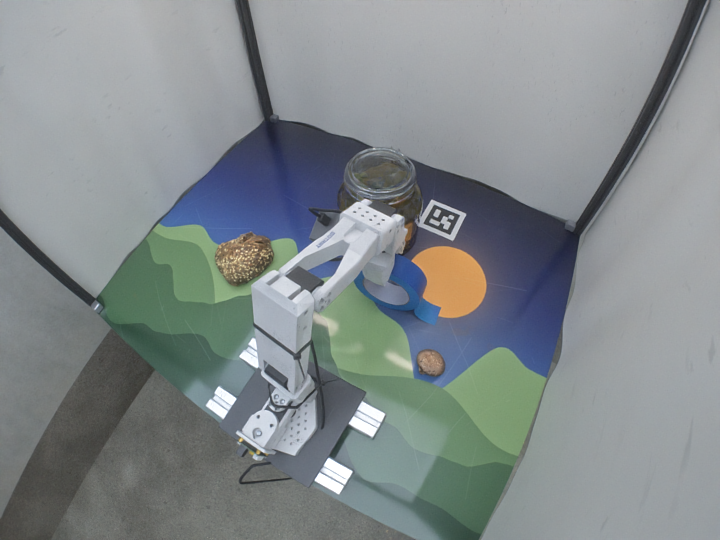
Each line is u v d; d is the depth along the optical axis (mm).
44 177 429
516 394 509
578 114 489
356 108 757
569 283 607
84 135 471
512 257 643
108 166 550
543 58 455
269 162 807
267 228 701
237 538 938
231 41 665
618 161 486
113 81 473
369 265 443
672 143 318
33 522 732
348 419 462
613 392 294
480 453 466
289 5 597
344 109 775
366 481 455
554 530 251
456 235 674
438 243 665
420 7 487
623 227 445
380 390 527
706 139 233
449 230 680
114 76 470
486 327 572
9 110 316
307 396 418
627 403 259
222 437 1132
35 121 370
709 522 92
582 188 605
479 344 558
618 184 535
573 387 403
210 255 673
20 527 666
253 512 992
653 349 250
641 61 352
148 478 1034
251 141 857
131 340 580
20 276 620
